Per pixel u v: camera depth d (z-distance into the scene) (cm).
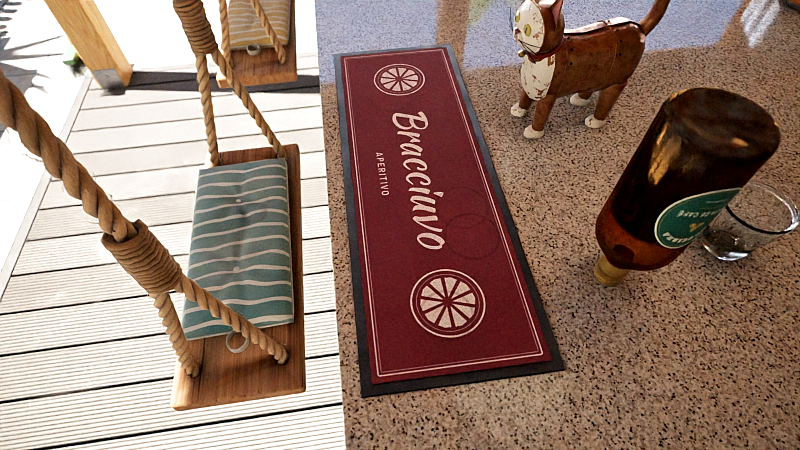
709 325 51.1
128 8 274.4
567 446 44.0
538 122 67.3
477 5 92.6
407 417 45.8
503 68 79.9
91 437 131.8
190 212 180.4
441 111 72.7
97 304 157.0
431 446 44.2
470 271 55.2
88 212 42.8
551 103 64.5
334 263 56.7
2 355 147.4
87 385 140.6
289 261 89.6
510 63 80.8
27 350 147.6
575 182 64.0
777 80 76.7
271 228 92.4
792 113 71.8
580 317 51.9
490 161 66.2
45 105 221.2
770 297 53.0
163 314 60.5
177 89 227.1
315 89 225.6
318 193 185.3
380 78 78.1
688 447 43.8
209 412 135.3
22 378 142.1
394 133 69.9
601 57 60.2
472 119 71.7
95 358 145.6
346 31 87.7
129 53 246.3
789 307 52.2
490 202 61.5
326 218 177.6
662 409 45.9
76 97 224.5
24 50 249.6
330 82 78.3
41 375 142.6
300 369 80.1
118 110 218.2
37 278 163.6
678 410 45.8
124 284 161.5
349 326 51.7
